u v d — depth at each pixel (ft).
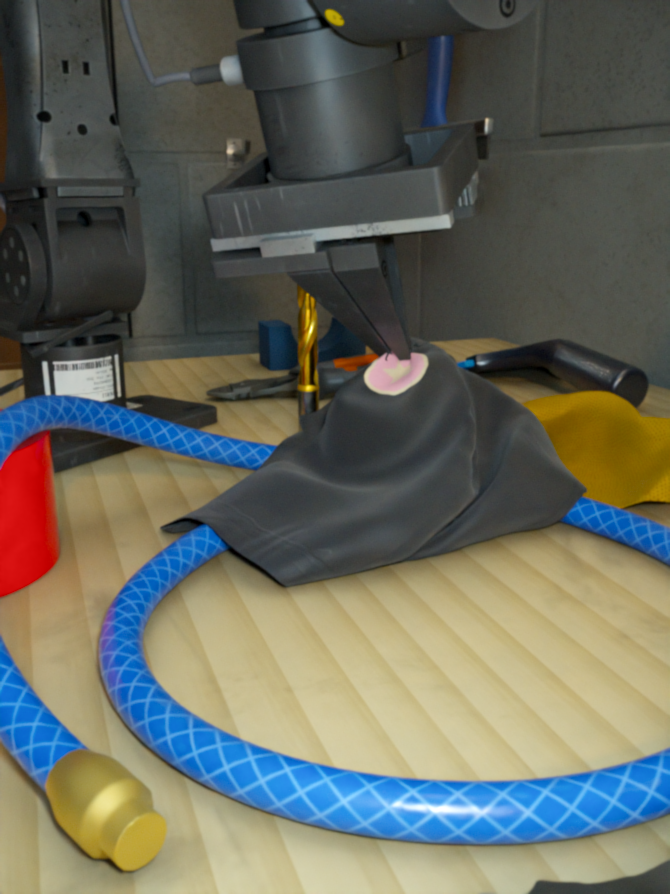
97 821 0.711
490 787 0.748
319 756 0.875
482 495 1.352
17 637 1.109
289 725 0.925
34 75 1.636
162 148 4.138
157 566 1.189
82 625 1.138
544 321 2.986
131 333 4.201
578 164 2.737
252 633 1.116
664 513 1.512
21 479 1.216
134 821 0.700
